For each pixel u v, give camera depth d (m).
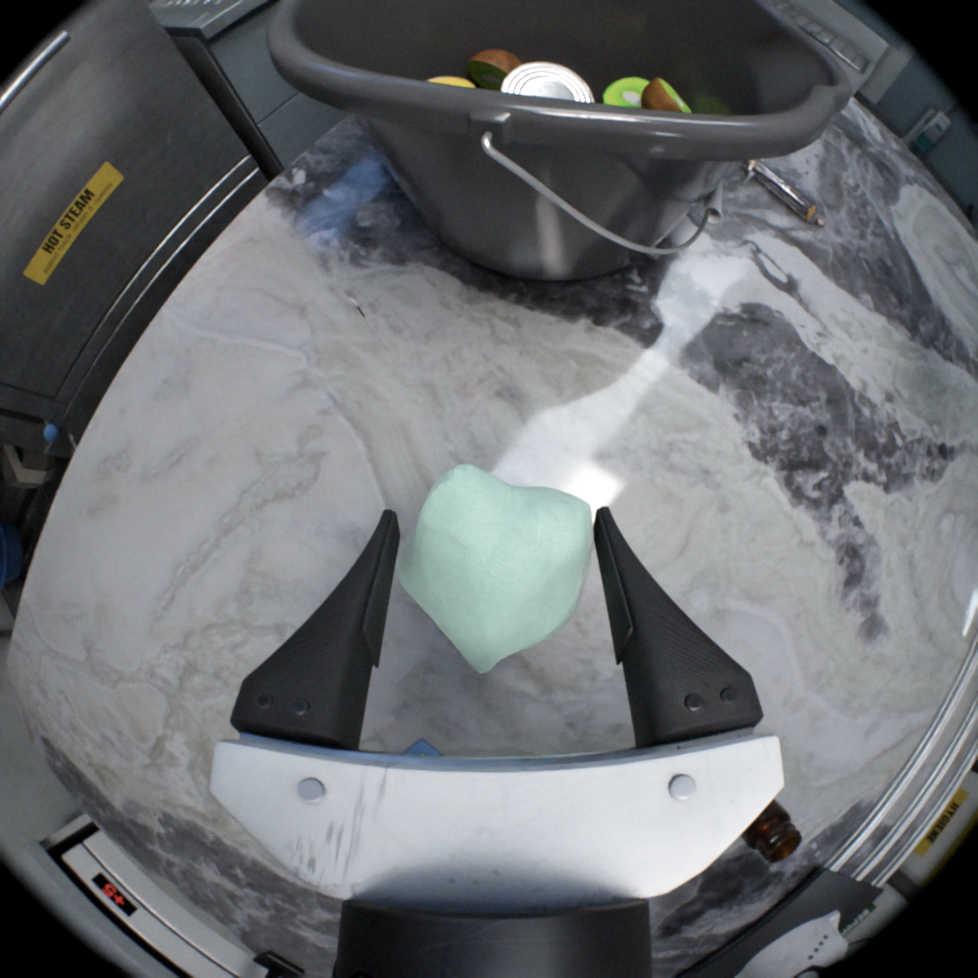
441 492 0.145
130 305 0.613
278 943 0.319
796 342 0.354
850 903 0.246
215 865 0.335
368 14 0.212
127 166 0.410
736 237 0.366
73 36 0.160
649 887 0.053
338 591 0.125
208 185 0.572
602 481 0.354
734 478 0.347
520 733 0.339
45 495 1.133
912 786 0.288
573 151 0.164
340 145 0.399
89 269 0.482
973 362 0.335
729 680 0.091
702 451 0.351
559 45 0.298
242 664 0.356
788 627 0.332
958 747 0.268
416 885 0.057
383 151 0.228
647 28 0.239
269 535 0.365
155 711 0.356
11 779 0.511
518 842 0.064
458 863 0.061
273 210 0.395
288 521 0.365
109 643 0.365
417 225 0.382
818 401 0.348
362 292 0.379
